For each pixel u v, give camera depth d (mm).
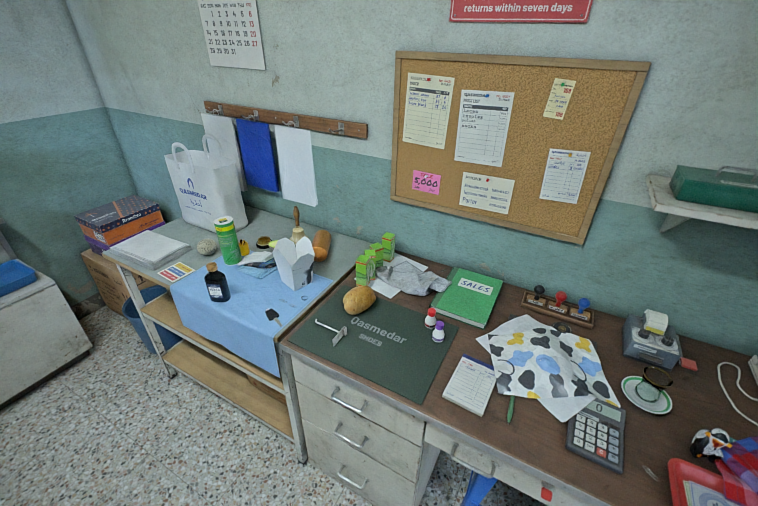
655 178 895
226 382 1622
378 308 1150
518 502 1377
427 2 990
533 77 937
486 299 1162
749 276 923
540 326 1056
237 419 1653
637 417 842
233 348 1208
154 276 1289
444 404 866
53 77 1785
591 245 1078
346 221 1521
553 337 993
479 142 1081
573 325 1098
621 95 866
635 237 1010
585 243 1084
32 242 1888
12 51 1637
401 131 1189
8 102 1669
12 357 1617
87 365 1904
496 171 1098
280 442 1564
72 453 1516
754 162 818
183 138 1799
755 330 973
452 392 882
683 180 770
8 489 1398
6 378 1618
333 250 1448
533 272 1211
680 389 908
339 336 1028
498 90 991
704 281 977
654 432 811
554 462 753
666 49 802
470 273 1283
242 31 1322
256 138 1483
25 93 1712
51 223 1938
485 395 876
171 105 1726
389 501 1213
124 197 2231
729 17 735
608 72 858
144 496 1382
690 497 695
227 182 1450
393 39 1080
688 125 844
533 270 1208
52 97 1802
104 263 1978
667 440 796
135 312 1954
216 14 1343
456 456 900
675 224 863
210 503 1364
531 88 950
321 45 1202
